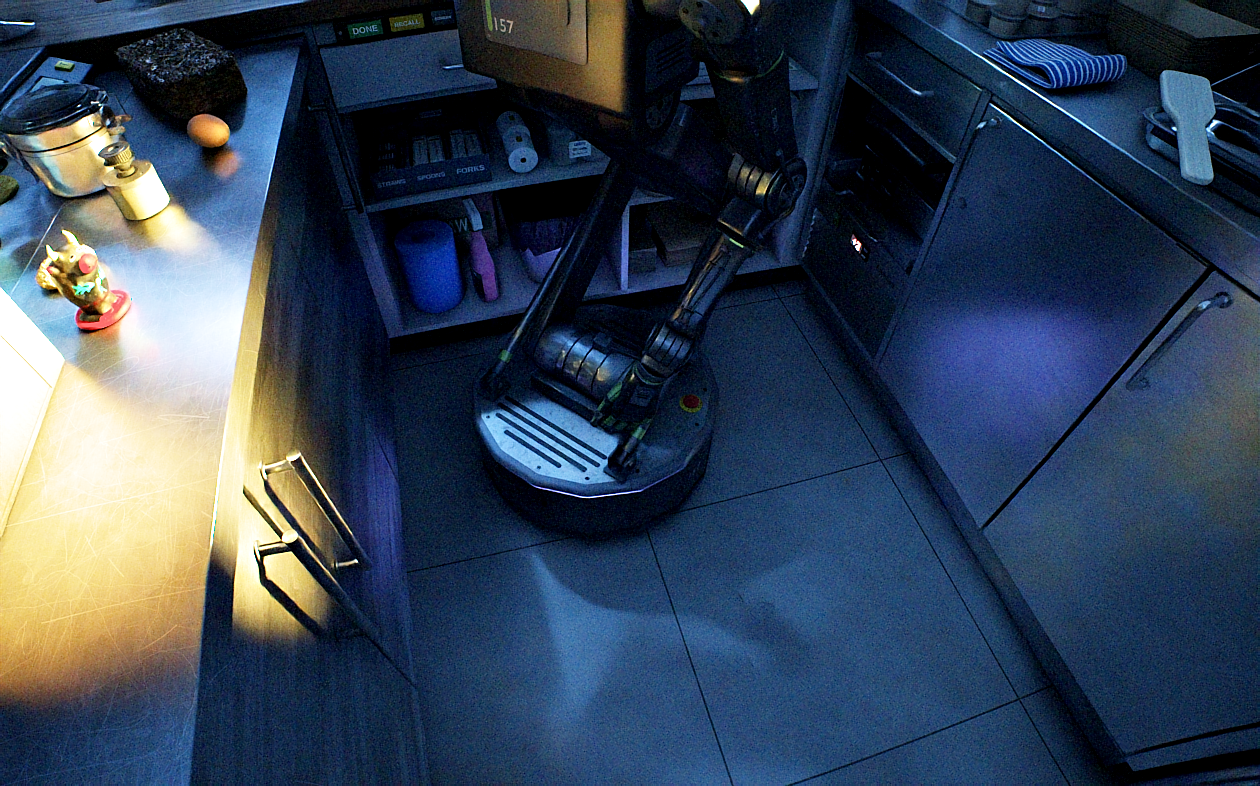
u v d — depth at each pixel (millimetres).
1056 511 1014
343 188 1329
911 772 1073
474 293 1755
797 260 1774
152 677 361
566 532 1331
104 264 632
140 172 662
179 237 657
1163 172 725
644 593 1323
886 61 1205
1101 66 858
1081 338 906
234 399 516
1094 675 977
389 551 1095
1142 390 817
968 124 1039
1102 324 864
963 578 1315
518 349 1433
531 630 1275
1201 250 709
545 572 1358
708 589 1325
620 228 1613
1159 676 859
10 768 326
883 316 1432
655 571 1355
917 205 1302
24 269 633
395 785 775
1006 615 1255
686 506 1455
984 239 1067
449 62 1174
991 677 1175
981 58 951
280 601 572
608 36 680
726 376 1703
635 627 1276
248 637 487
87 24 1016
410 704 971
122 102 903
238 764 418
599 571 1357
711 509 1448
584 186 1726
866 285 1471
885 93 1234
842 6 1276
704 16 607
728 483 1491
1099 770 1054
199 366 531
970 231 1096
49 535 424
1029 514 1079
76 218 694
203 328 562
